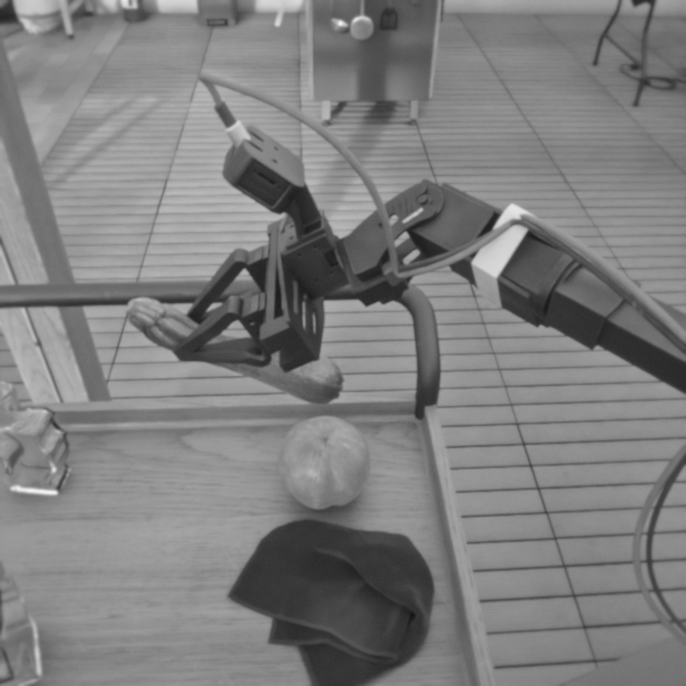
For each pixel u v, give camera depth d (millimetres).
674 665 625
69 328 1183
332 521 604
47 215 1092
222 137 3280
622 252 2573
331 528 569
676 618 449
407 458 660
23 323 1144
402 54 3136
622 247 2600
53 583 553
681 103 3744
